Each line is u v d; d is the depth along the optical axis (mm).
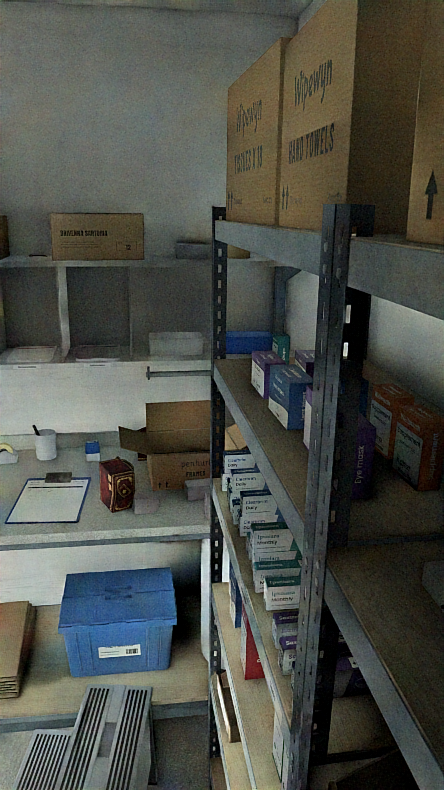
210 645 1751
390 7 588
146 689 1854
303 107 787
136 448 2040
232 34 2103
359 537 701
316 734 764
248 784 1465
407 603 582
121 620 2117
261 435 1016
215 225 1399
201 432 2269
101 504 1964
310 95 753
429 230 464
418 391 1322
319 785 749
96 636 2135
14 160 2121
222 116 2179
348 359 626
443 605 564
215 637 1789
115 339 2300
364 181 636
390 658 508
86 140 2136
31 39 2016
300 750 765
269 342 2203
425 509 768
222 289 1486
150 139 2167
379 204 645
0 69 2029
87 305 2248
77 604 2196
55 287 2211
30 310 2222
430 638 533
